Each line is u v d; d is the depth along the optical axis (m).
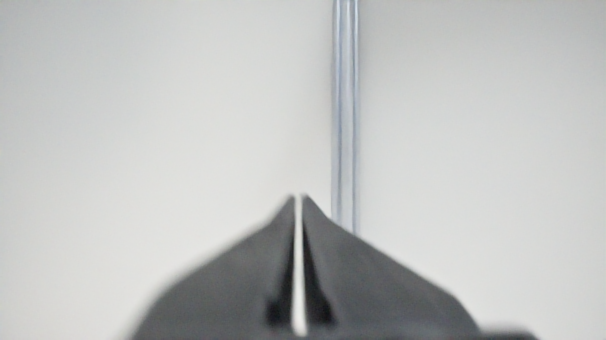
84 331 0.218
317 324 0.076
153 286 0.248
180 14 0.276
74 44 0.225
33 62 0.210
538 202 0.283
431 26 0.353
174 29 0.272
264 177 0.322
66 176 0.217
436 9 0.351
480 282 0.303
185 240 0.266
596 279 0.257
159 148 0.258
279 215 0.109
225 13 0.305
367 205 0.377
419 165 0.346
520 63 0.301
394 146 0.364
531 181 0.287
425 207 0.339
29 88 0.207
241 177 0.305
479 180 0.312
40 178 0.208
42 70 0.212
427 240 0.334
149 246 0.248
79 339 0.216
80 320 0.217
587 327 0.257
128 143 0.243
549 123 0.284
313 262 0.083
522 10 0.304
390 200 0.361
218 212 0.287
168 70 0.266
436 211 0.332
